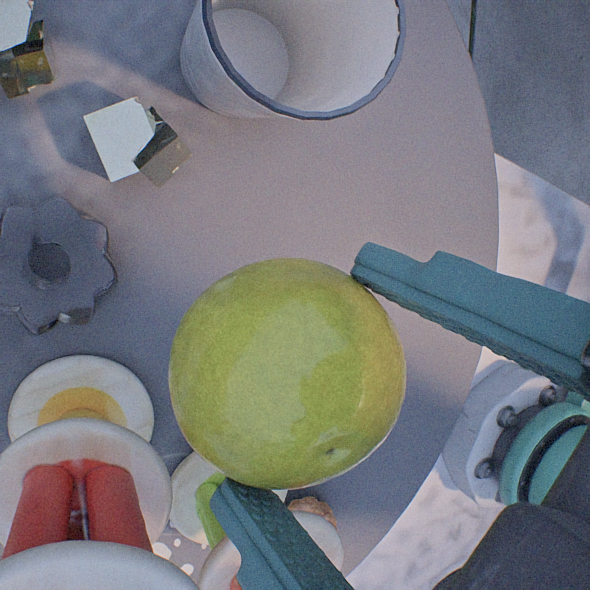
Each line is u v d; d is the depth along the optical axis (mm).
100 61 233
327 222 301
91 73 233
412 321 342
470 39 1091
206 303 129
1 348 249
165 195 262
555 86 1216
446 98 309
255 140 272
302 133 281
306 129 281
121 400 269
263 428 115
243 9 247
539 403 540
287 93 255
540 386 533
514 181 506
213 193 272
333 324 117
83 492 195
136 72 241
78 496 194
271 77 262
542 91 1203
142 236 263
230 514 132
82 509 196
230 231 280
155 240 266
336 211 301
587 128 1294
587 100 1271
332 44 223
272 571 114
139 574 129
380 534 385
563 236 554
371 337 122
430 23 292
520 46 1144
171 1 237
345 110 181
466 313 106
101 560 124
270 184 282
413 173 314
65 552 122
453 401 376
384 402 124
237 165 272
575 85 1242
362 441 125
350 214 305
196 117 258
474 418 526
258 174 278
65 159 239
